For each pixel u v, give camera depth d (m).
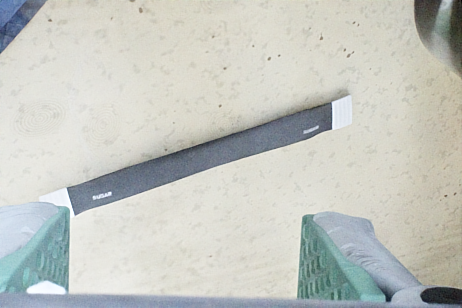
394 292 0.113
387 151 0.296
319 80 0.263
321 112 0.263
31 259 0.119
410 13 0.262
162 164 0.248
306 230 0.146
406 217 0.323
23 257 0.116
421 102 0.288
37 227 0.131
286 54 0.251
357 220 0.144
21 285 0.113
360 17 0.254
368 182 0.302
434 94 0.288
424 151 0.304
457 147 0.310
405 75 0.277
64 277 0.145
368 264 0.118
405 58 0.272
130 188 0.247
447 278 0.360
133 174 0.245
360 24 0.256
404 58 0.272
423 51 0.274
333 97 0.270
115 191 0.245
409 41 0.269
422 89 0.284
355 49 0.261
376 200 0.310
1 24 0.200
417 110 0.290
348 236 0.133
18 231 0.126
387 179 0.305
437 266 0.351
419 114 0.291
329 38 0.254
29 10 0.206
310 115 0.261
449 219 0.335
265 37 0.244
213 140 0.254
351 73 0.267
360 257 0.121
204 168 0.255
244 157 0.260
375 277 0.116
